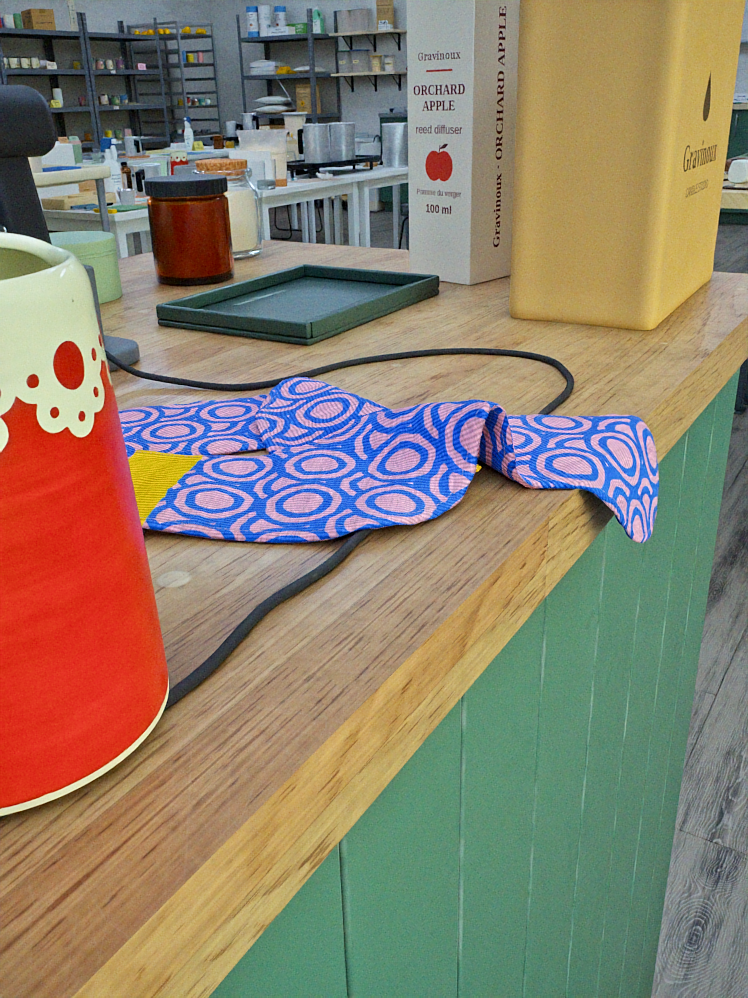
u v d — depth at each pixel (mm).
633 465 422
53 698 207
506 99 754
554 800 547
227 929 214
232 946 217
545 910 581
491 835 454
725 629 1943
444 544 339
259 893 224
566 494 378
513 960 537
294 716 247
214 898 207
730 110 722
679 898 1304
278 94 9711
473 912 453
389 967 371
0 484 187
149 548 342
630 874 837
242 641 282
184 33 8600
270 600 297
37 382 188
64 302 193
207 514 358
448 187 769
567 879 618
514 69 751
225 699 255
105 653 215
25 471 189
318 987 317
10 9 7810
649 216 596
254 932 225
